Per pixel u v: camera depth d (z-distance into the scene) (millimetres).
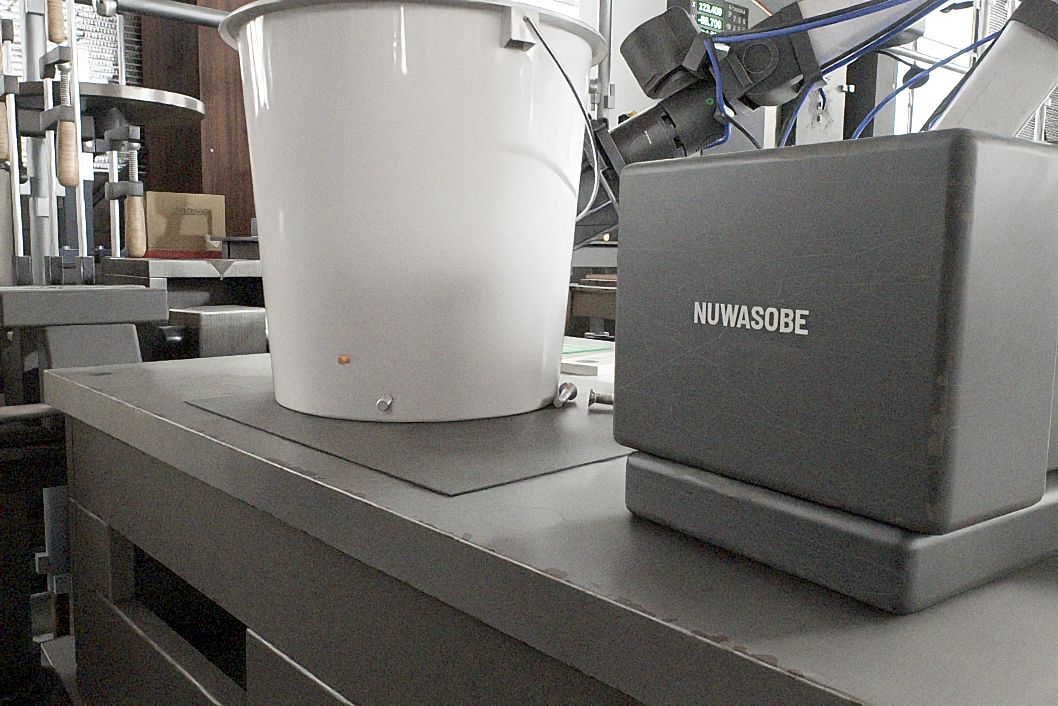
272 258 582
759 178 307
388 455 473
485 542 340
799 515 301
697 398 338
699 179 331
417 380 555
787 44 720
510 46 535
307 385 576
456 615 370
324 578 452
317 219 546
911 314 263
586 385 730
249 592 521
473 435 527
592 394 622
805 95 717
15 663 1665
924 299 259
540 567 314
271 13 538
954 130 252
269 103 554
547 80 560
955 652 252
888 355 270
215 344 1051
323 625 456
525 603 318
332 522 418
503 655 348
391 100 521
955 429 258
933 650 253
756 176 308
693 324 337
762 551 315
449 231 541
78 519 774
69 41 1391
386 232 536
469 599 342
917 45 6473
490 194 547
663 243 349
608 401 622
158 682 648
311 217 548
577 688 318
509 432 537
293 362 581
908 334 264
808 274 292
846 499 285
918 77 758
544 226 582
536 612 313
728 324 323
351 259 543
